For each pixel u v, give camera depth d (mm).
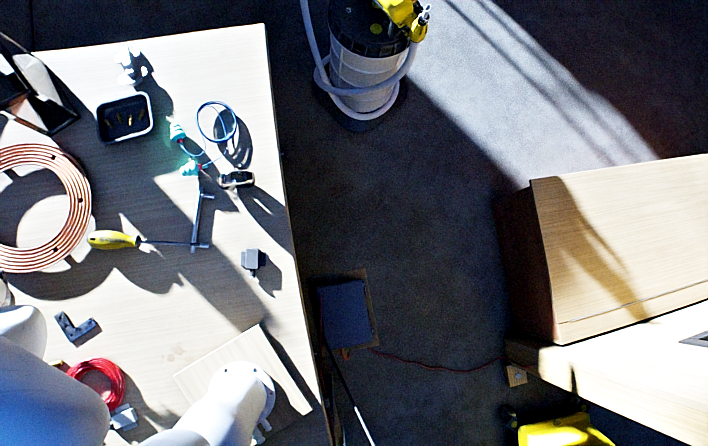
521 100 2020
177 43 871
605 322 1540
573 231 1554
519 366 1730
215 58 886
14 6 1569
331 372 1688
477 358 1828
